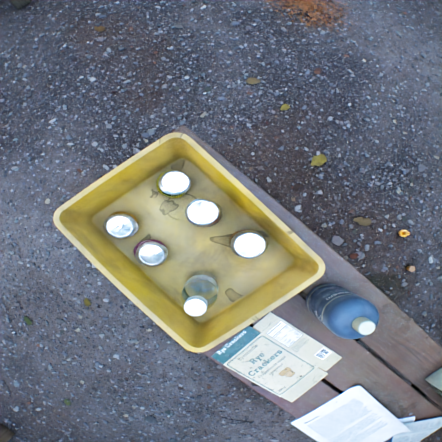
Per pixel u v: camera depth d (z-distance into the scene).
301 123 1.134
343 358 0.638
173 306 0.611
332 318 0.488
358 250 1.111
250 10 1.151
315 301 0.580
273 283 0.612
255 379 0.632
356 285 0.646
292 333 0.638
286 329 0.638
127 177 0.579
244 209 0.638
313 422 0.629
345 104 1.139
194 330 0.587
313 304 0.584
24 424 1.068
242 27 1.154
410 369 0.637
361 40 1.157
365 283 0.647
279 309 0.643
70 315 1.096
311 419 0.629
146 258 0.607
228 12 1.158
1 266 1.102
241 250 0.525
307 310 0.643
